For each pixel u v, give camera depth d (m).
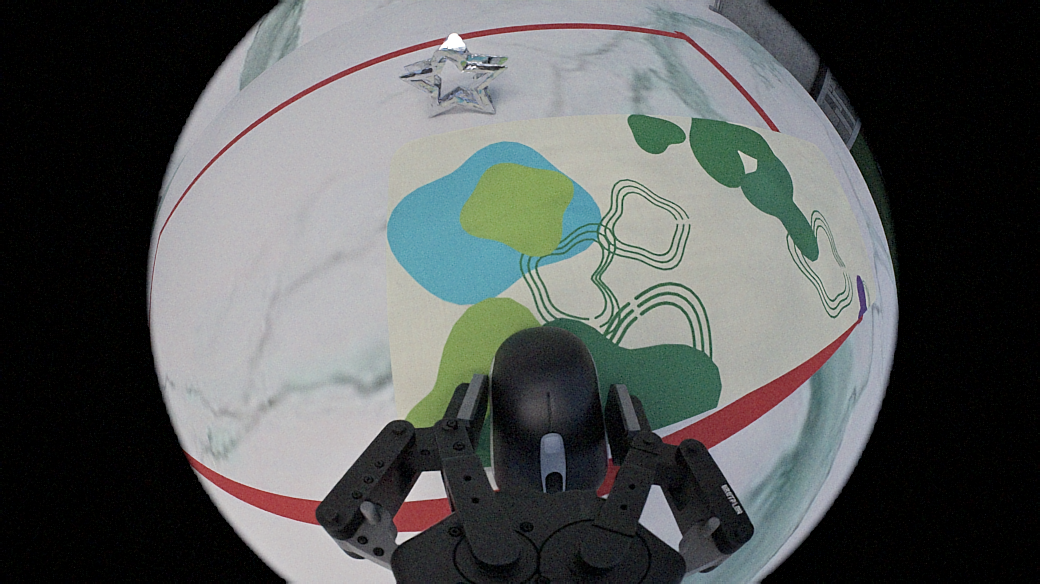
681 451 0.100
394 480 0.102
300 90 0.288
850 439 0.132
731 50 0.334
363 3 0.358
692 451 0.099
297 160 0.236
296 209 0.216
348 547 0.061
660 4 0.392
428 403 0.167
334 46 0.333
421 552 0.060
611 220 0.204
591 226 0.203
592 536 0.063
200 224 0.222
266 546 0.108
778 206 0.213
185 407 0.146
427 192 0.213
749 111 0.263
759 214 0.209
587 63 0.273
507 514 0.078
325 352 0.178
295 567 0.107
